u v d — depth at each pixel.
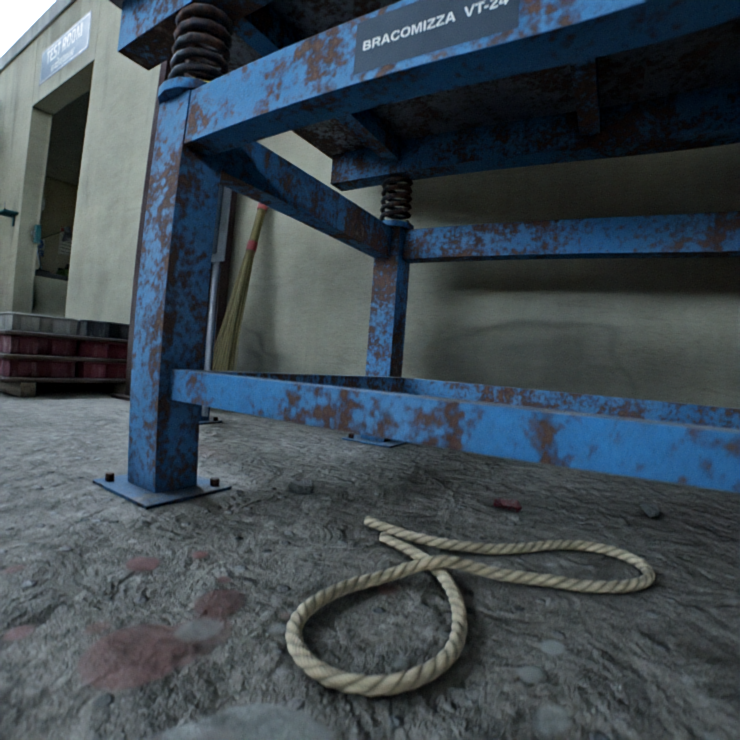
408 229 1.094
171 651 0.256
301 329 1.509
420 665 0.249
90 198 2.384
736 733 0.215
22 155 3.047
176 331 0.559
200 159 0.559
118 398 1.564
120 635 0.265
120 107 2.247
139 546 0.401
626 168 0.978
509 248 0.954
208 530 0.462
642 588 0.371
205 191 0.574
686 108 0.746
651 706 0.230
